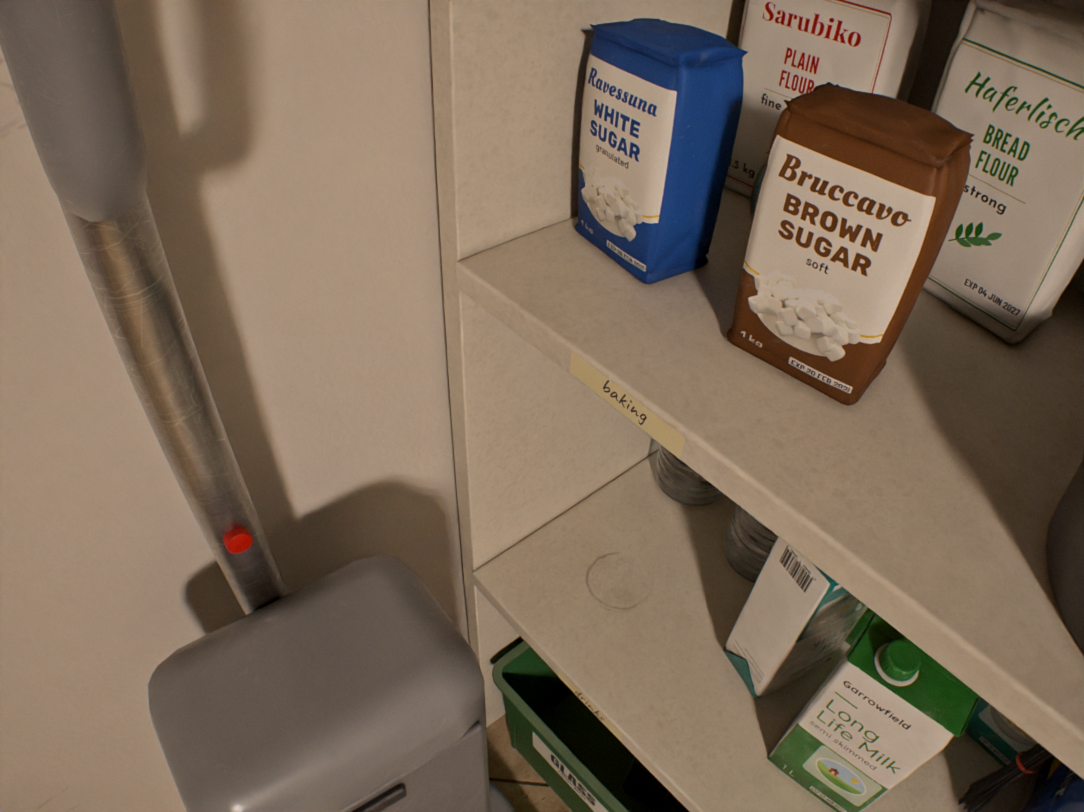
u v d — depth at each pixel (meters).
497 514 0.671
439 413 0.599
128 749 0.558
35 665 0.441
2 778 0.469
